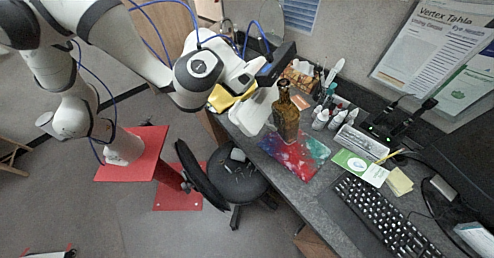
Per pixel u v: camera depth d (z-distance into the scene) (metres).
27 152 1.561
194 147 1.524
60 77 0.343
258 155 0.566
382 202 0.414
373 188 0.438
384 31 0.481
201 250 0.972
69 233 1.013
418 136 0.535
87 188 1.269
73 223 1.066
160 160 0.890
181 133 1.648
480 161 0.309
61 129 0.377
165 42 1.785
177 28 1.780
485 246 0.301
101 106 1.959
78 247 0.954
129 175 0.647
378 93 0.606
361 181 0.458
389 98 0.579
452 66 0.355
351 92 0.689
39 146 1.619
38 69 0.300
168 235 1.034
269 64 0.248
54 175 1.354
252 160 0.567
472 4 0.284
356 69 0.633
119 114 1.910
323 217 0.421
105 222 1.085
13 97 1.233
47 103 1.493
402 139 0.522
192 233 1.041
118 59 0.291
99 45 0.251
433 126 0.485
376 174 0.442
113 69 1.795
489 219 0.305
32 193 1.218
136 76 2.039
